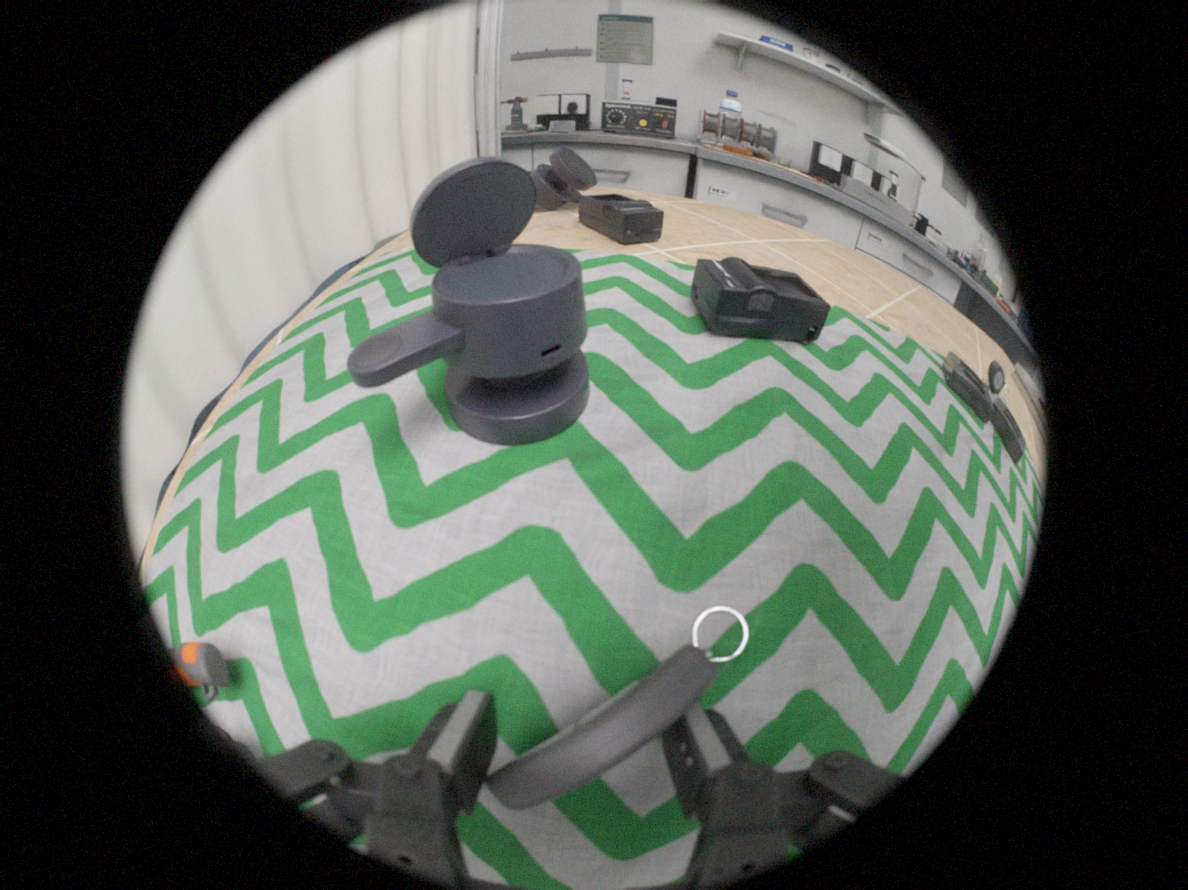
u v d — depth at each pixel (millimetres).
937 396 210
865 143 751
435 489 147
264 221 179
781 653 105
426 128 336
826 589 120
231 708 63
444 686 98
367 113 230
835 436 173
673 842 60
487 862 52
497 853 56
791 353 220
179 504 123
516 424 154
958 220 716
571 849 60
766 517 142
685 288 268
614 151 751
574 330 139
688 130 1039
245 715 65
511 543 134
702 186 702
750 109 873
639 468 157
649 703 69
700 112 864
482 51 304
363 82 185
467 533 136
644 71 850
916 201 821
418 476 151
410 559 127
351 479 148
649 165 764
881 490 150
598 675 104
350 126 213
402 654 103
